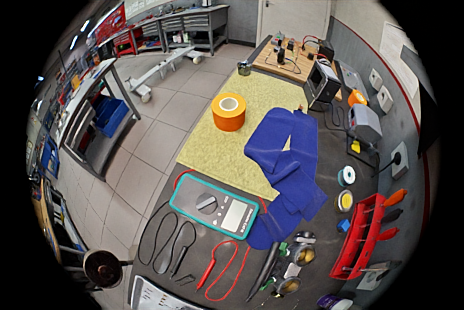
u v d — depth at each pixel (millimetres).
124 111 1388
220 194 327
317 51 614
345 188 360
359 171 380
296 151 397
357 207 326
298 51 641
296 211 340
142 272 248
